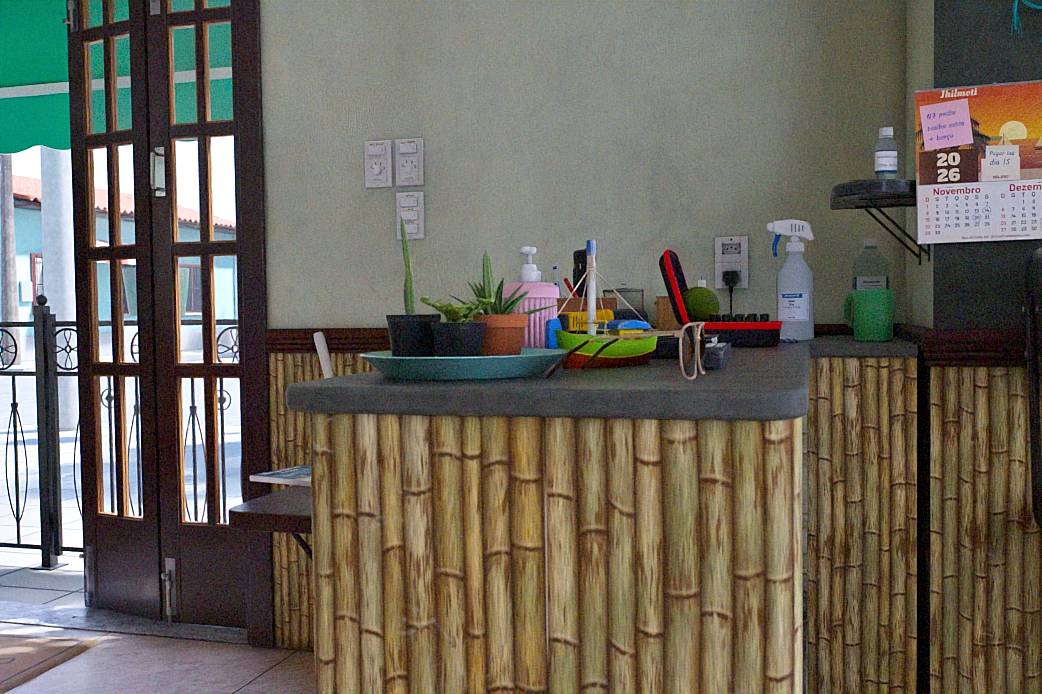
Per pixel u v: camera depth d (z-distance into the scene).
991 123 1.675
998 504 1.700
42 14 3.906
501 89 2.469
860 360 1.757
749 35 2.299
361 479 0.913
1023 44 1.662
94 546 3.049
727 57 2.315
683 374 0.919
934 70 1.702
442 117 2.515
